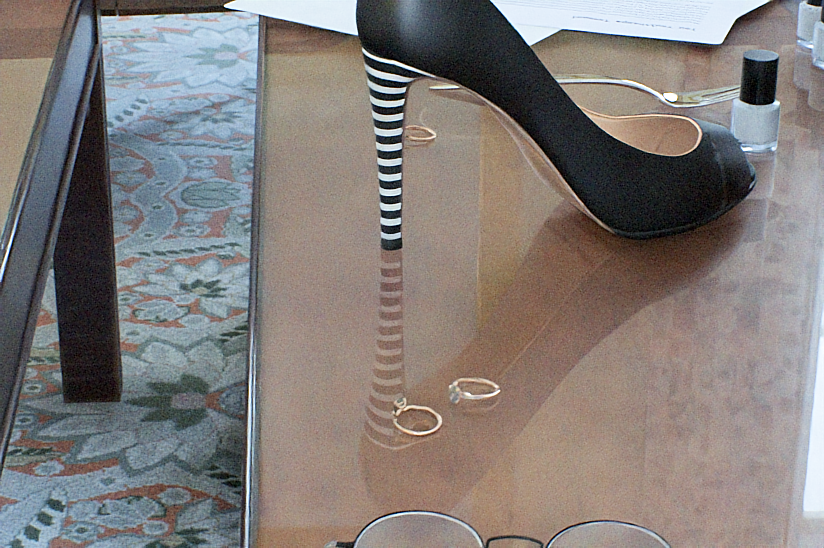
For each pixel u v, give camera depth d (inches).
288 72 49.73
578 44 51.89
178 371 72.25
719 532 30.44
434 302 37.75
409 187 42.93
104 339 69.08
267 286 38.35
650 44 51.92
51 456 66.65
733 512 30.97
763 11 54.59
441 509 30.99
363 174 43.60
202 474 65.64
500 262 39.42
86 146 66.16
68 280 68.08
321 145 45.17
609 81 46.92
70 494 64.44
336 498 31.27
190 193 87.52
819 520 30.77
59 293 68.26
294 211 41.70
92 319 68.74
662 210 39.71
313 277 38.73
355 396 34.33
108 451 66.97
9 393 42.92
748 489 31.60
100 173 66.58
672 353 35.88
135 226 84.19
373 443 32.86
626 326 36.86
